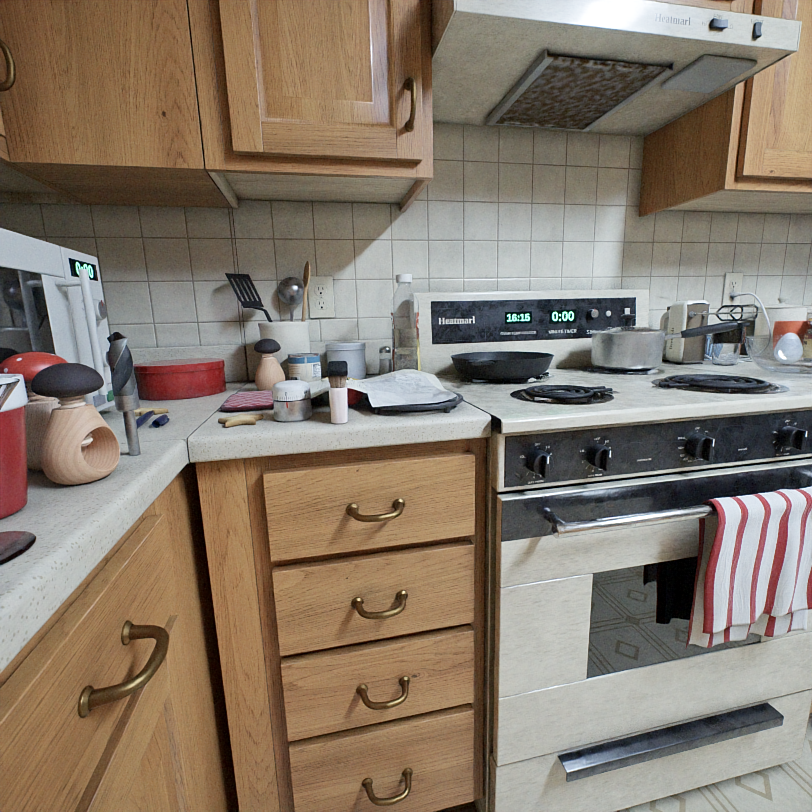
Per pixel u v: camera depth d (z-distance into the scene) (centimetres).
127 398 51.5
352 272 121.7
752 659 88.3
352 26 83.1
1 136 73.7
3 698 26.5
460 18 77.9
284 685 71.7
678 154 120.6
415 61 86.3
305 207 116.2
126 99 79.4
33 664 29.2
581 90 101.8
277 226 115.6
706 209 138.6
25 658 30.0
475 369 102.9
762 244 147.8
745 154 105.2
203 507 65.6
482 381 111.4
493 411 72.7
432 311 120.5
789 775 100.2
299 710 73.1
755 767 95.7
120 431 66.2
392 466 68.6
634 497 74.6
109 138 79.9
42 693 28.5
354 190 107.8
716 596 72.9
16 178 92.5
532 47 86.9
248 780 75.9
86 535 34.3
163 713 49.8
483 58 90.2
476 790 87.1
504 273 130.9
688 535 78.8
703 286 146.0
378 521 64.9
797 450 82.1
